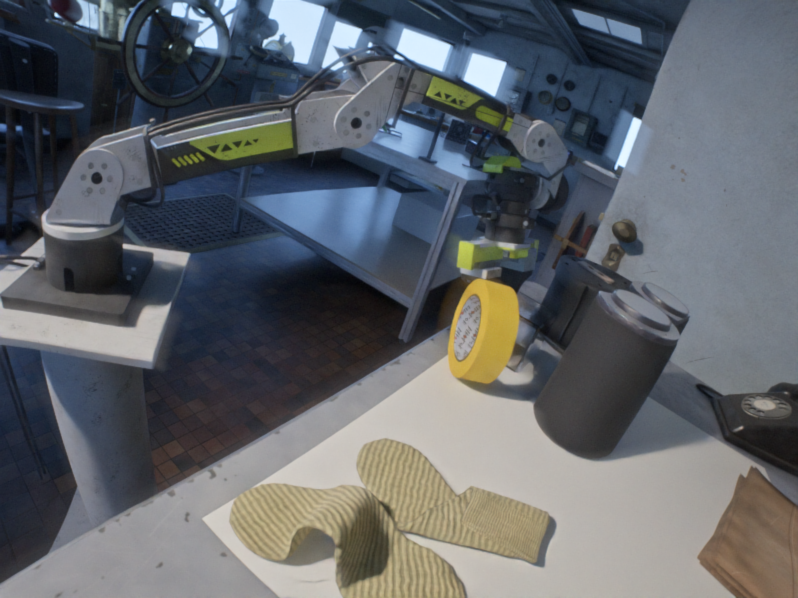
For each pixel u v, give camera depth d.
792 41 0.631
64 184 0.317
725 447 0.552
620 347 0.400
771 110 0.663
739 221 0.745
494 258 0.570
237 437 1.235
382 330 2.026
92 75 2.876
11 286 0.334
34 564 0.202
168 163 0.358
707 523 0.393
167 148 0.352
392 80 0.401
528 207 0.568
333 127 0.411
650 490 0.427
